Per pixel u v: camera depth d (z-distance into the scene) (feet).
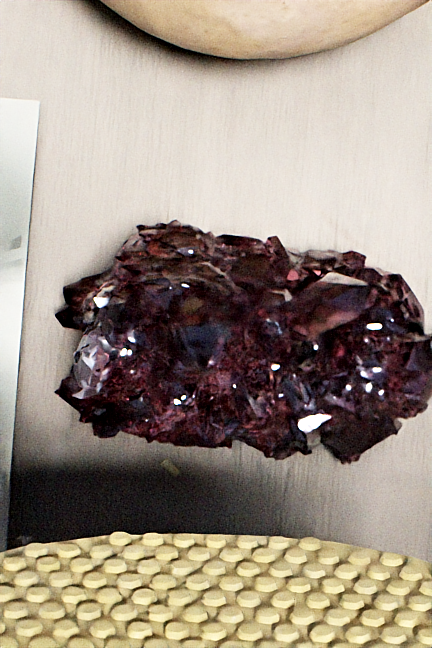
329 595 0.499
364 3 0.809
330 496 1.023
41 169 0.992
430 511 1.028
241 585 0.499
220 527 1.019
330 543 0.545
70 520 1.011
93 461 1.009
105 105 0.991
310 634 0.467
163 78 0.993
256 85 0.998
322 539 1.025
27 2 0.982
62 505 1.010
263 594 0.496
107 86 0.990
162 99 0.994
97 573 0.498
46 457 1.007
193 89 0.995
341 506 1.024
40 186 0.992
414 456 1.025
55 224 0.995
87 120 0.991
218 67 0.995
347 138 1.005
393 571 0.523
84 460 1.009
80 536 1.012
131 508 1.013
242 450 1.016
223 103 0.997
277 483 1.019
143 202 0.998
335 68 1.001
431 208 1.013
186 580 0.503
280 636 0.463
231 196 1.002
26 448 1.005
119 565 0.506
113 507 1.013
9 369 0.912
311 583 0.508
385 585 0.511
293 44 0.847
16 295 0.906
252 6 0.798
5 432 0.928
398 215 1.011
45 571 0.502
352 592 0.503
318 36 0.840
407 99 1.006
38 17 0.984
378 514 1.026
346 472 1.022
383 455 1.023
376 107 1.005
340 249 1.010
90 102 0.991
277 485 1.019
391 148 1.008
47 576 0.498
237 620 0.474
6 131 0.898
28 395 1.003
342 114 1.003
